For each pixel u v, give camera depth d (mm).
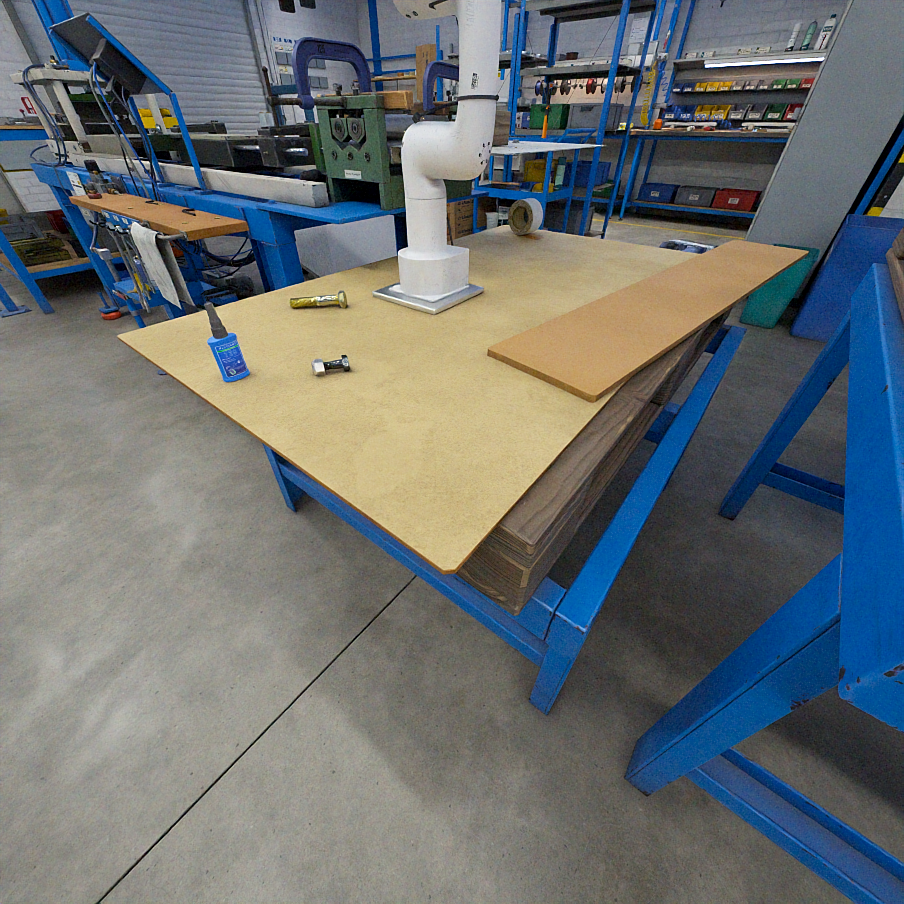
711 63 4150
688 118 4456
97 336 2294
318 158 1359
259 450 1502
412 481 418
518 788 742
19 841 686
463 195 1154
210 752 783
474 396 547
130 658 920
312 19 6047
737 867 664
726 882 651
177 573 1093
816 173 2313
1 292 2495
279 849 679
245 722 822
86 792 736
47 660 916
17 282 3056
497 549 414
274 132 1264
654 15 2992
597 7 2966
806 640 370
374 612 1007
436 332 714
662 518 1249
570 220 3661
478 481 418
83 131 1883
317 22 6114
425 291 807
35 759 774
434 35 5942
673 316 744
